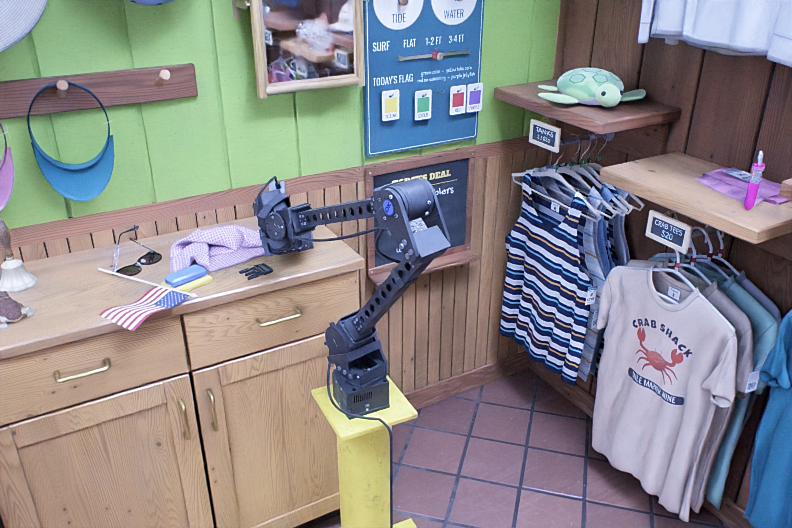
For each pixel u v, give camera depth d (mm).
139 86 1666
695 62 1866
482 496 2221
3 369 1399
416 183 1175
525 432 2495
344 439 1410
